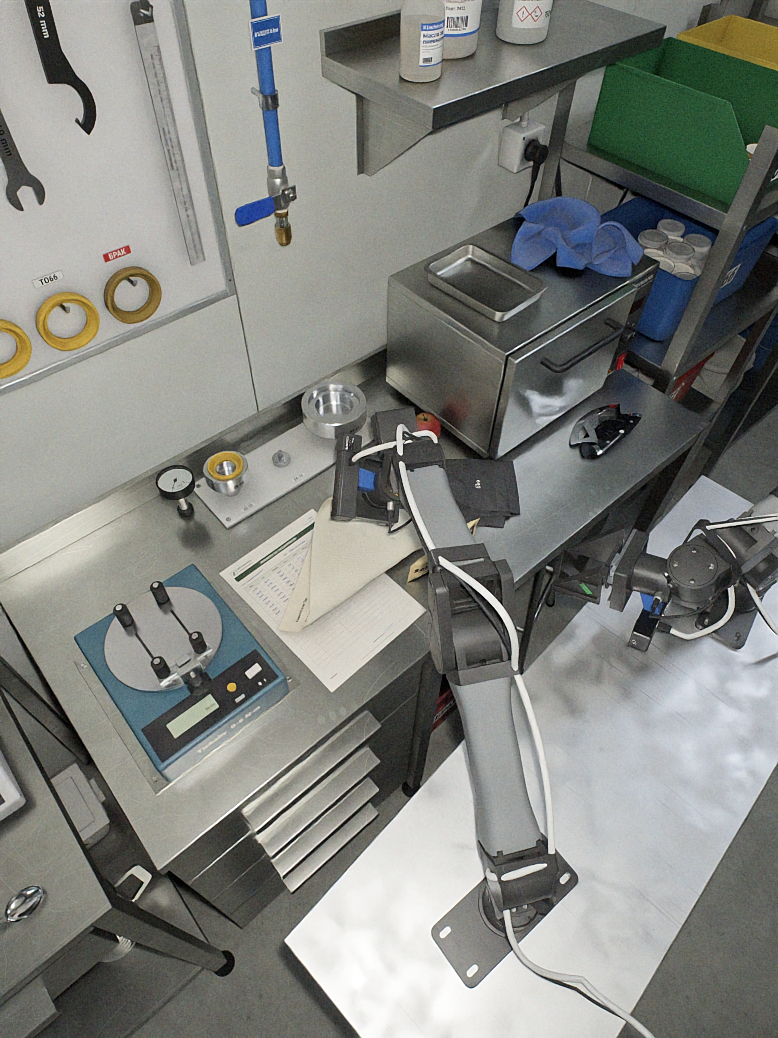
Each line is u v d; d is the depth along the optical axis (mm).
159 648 969
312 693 1013
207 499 1234
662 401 1432
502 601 702
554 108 1368
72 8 727
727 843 862
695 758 929
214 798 917
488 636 715
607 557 1005
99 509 1171
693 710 972
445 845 855
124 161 861
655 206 1666
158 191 915
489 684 713
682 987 1515
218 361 1188
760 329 1758
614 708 972
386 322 1433
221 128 931
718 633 1039
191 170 927
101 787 1554
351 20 961
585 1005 755
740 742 943
